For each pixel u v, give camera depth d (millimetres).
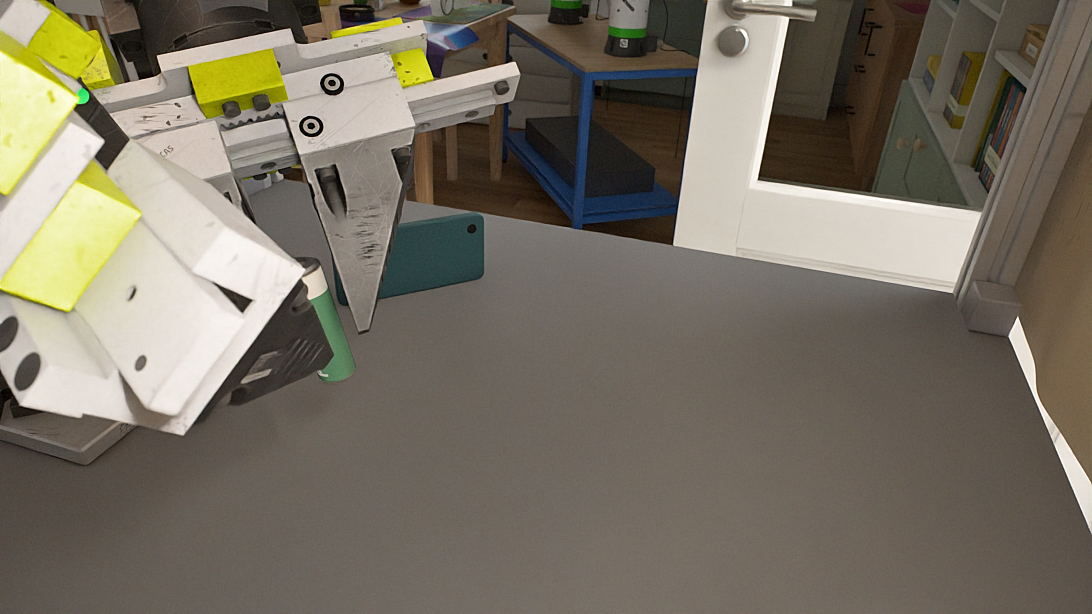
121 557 435
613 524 473
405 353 629
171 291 126
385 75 269
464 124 4135
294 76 262
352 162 263
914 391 611
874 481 516
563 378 607
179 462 505
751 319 702
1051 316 642
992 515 493
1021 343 1401
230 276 133
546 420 560
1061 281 639
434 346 640
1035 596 437
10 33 148
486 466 514
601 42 2829
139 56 282
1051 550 468
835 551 461
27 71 114
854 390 609
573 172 2907
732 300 732
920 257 1379
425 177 2634
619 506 486
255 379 162
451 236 708
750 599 427
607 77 2494
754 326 691
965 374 636
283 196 914
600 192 2867
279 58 259
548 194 3282
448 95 286
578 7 3119
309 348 186
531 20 3190
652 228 3008
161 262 130
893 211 1355
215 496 480
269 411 556
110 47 2382
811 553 458
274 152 271
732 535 469
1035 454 548
